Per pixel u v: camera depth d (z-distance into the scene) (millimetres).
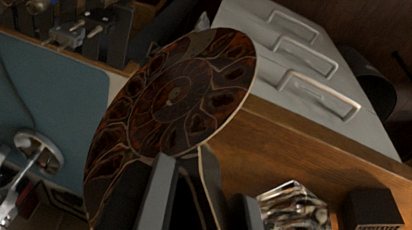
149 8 690
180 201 72
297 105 327
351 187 326
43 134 377
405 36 792
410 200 324
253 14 567
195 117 90
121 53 249
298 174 325
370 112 422
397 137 1120
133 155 98
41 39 252
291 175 329
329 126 321
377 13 765
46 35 247
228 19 473
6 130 398
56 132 364
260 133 286
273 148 299
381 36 816
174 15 494
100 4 214
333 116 347
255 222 67
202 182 71
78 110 316
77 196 527
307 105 338
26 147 386
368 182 312
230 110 82
